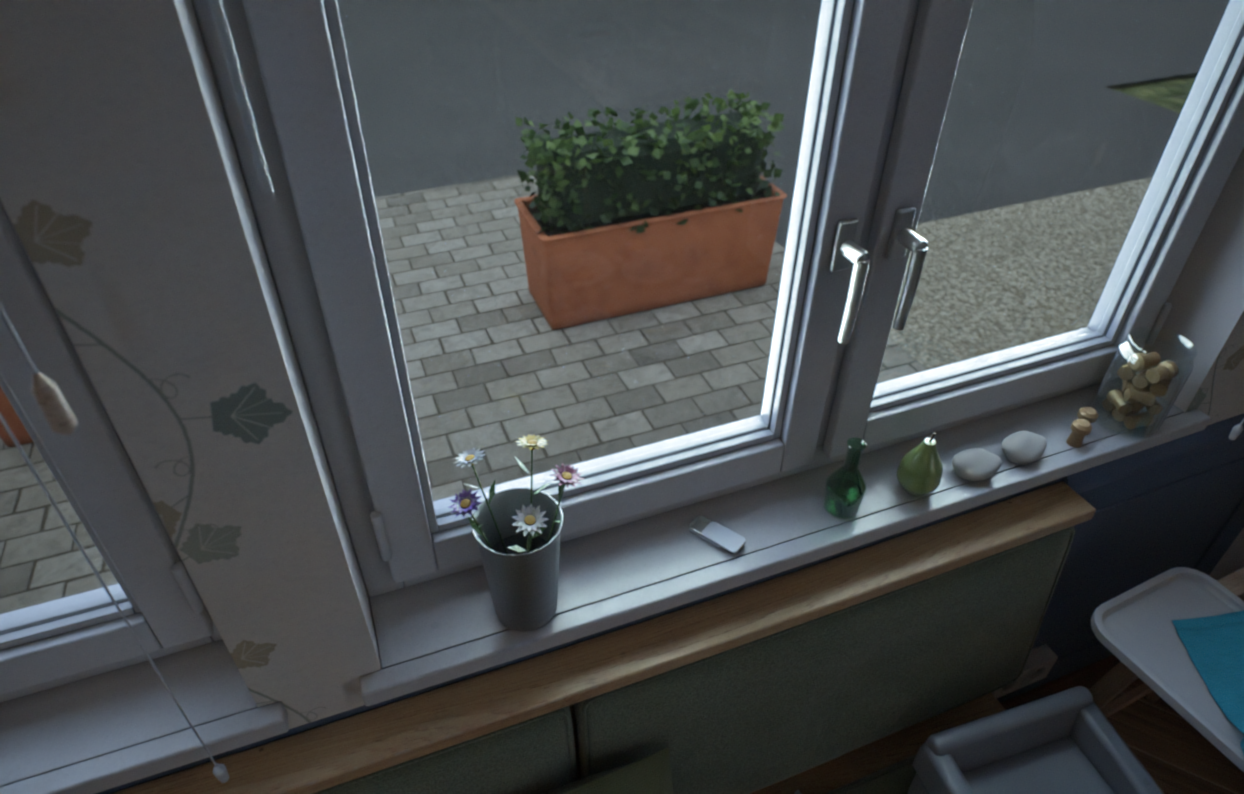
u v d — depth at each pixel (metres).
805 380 1.111
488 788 1.094
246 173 0.712
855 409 1.189
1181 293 1.338
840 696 1.339
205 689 0.978
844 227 0.960
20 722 0.945
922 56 0.868
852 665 1.291
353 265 0.776
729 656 1.158
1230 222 1.239
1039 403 1.400
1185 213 1.206
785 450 1.187
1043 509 1.302
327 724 1.022
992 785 1.319
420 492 0.978
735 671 1.171
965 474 1.238
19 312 0.690
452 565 1.074
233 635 0.876
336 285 0.781
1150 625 1.334
